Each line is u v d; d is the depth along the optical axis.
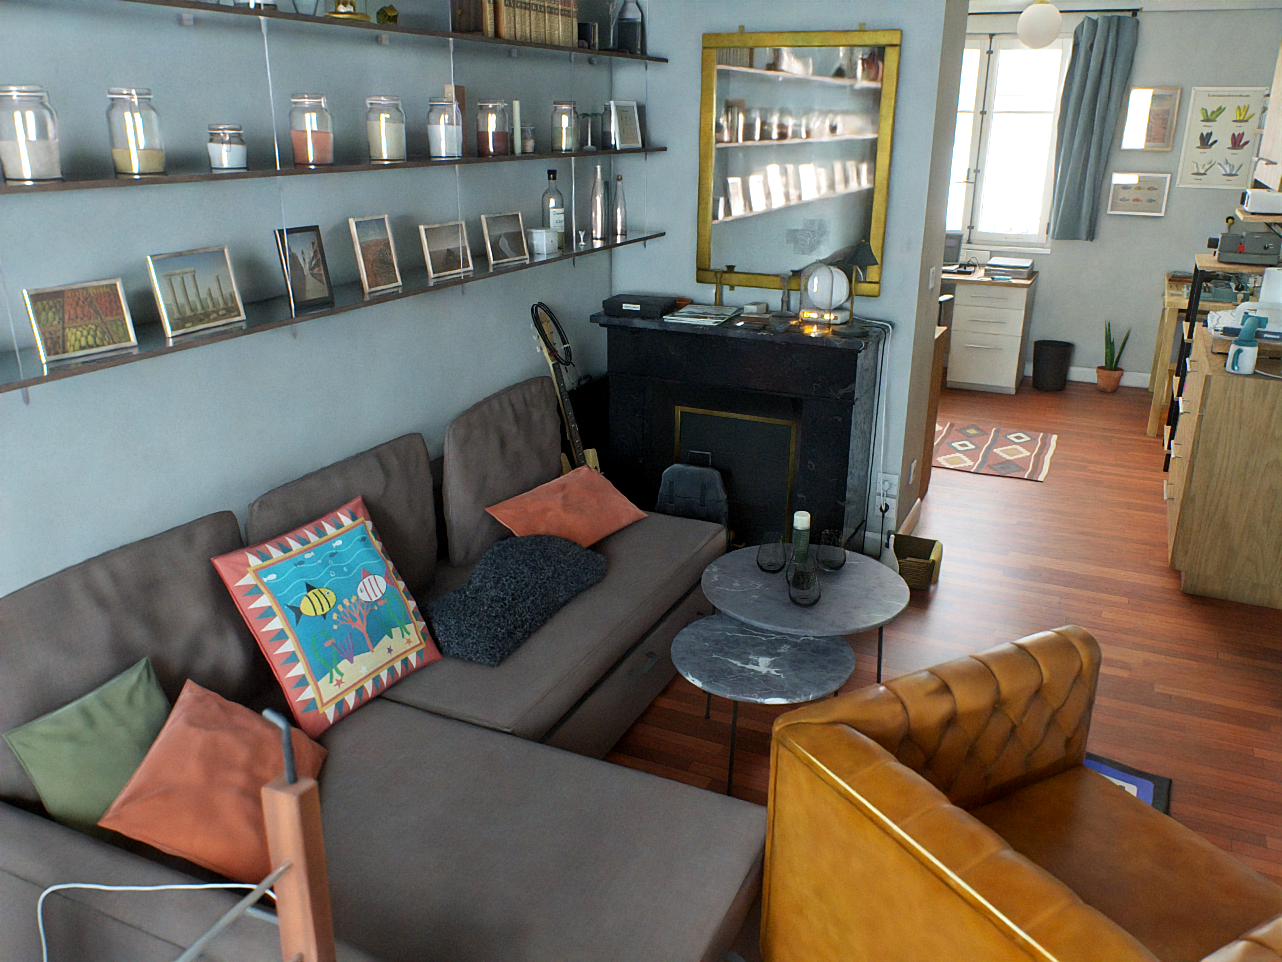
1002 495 5.083
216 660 2.258
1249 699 3.323
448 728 2.339
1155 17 6.502
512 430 3.257
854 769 1.697
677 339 4.054
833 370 3.831
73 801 1.848
